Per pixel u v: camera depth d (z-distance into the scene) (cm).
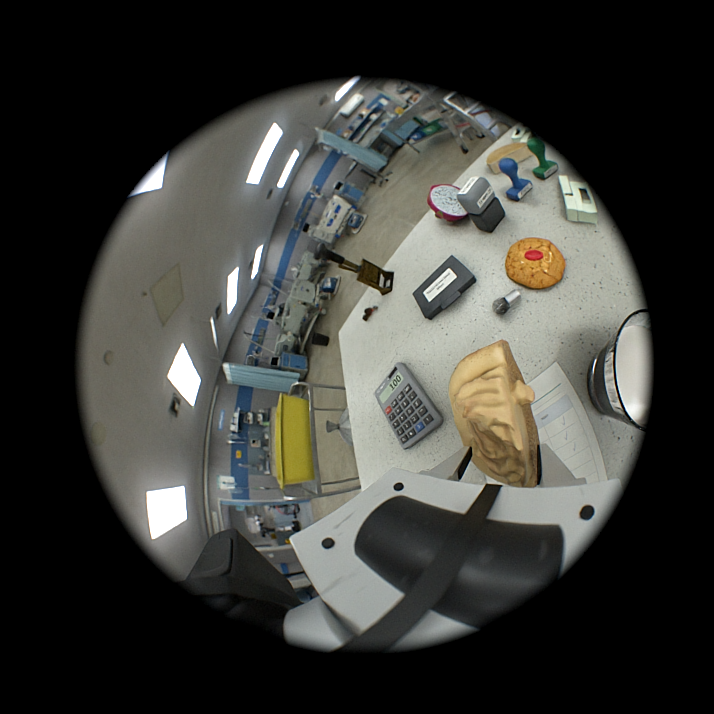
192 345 186.0
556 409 9.6
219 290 243.0
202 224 96.7
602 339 5.1
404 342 33.2
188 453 163.4
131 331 48.8
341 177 314.5
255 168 110.3
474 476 16.1
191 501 124.6
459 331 22.8
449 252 25.0
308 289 336.7
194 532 88.6
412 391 27.1
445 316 25.3
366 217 276.3
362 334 48.9
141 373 68.9
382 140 199.8
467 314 21.7
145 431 67.5
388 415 31.3
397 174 197.7
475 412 8.0
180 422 152.2
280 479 76.5
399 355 33.9
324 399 277.9
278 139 85.0
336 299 319.5
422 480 7.5
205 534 112.1
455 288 22.2
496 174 11.9
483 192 11.2
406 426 26.9
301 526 351.1
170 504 68.6
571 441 7.1
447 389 23.3
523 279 13.1
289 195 331.2
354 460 168.7
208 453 221.1
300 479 60.8
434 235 28.4
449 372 23.4
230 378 310.9
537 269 10.9
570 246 6.4
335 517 6.2
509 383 7.2
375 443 35.3
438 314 26.6
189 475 147.9
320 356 339.6
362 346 47.7
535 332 12.8
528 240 11.1
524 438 6.5
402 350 33.4
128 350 47.9
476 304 20.4
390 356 36.4
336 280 331.8
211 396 286.2
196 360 209.5
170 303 102.3
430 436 24.0
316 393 323.7
